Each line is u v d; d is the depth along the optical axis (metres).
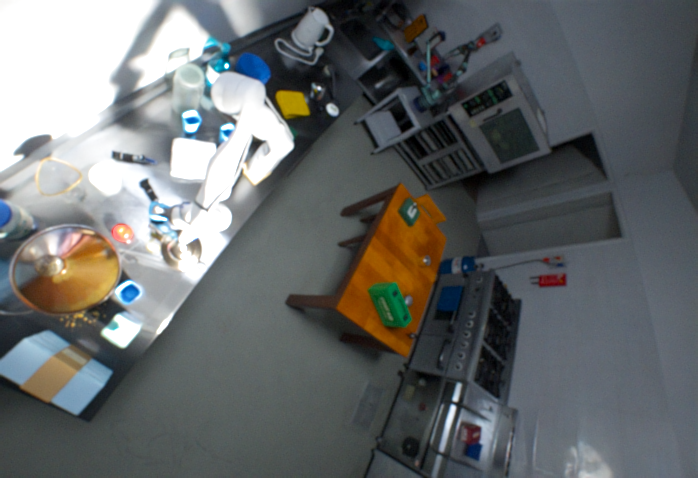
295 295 1.993
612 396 1.738
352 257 2.576
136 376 1.331
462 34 2.540
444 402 1.951
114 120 0.853
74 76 0.606
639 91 2.143
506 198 4.137
